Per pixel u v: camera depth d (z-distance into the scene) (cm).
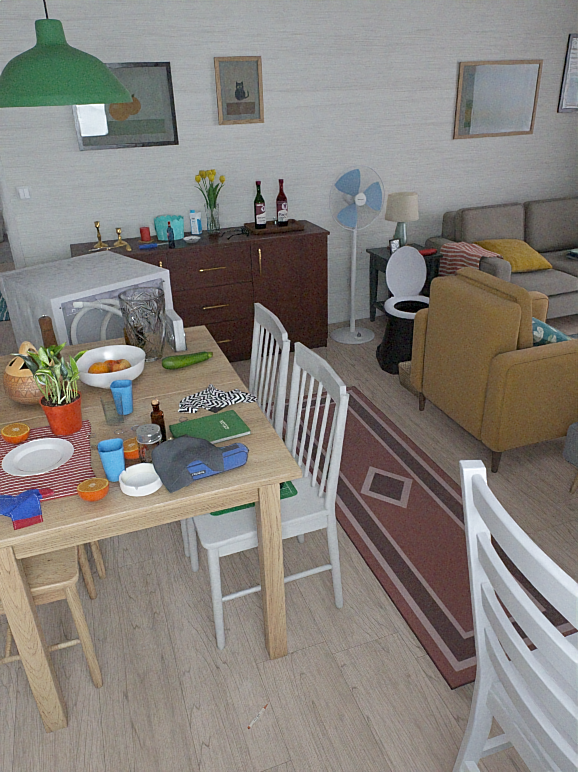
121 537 251.1
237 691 185.2
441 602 213.5
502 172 465.1
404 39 397.9
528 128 455.6
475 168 455.8
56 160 358.7
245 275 381.9
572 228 470.0
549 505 260.7
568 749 101.8
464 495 110.9
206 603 217.3
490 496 101.2
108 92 148.2
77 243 382.1
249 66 371.8
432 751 166.6
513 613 102.4
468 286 280.9
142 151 372.5
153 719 177.8
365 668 191.0
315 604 215.2
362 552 237.6
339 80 394.8
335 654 196.0
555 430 277.4
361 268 458.6
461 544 239.9
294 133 399.3
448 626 204.0
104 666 194.8
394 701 180.5
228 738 171.9
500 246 429.5
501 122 445.9
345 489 275.0
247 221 413.4
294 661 194.2
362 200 392.6
